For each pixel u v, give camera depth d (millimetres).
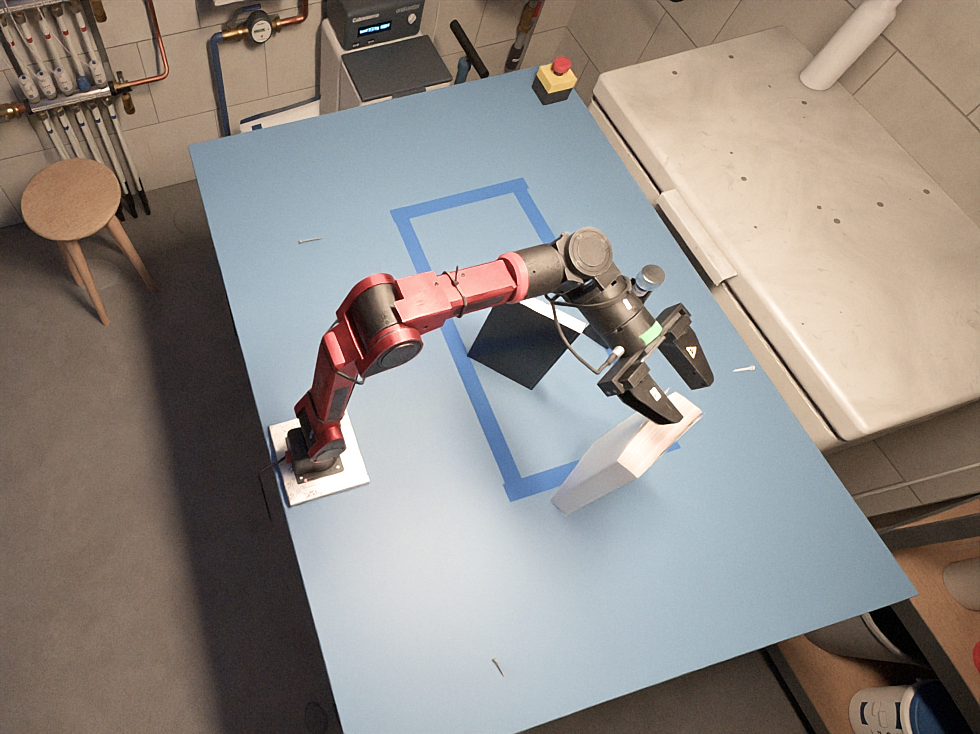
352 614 913
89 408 1962
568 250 634
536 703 860
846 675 1507
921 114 1297
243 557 1758
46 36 1656
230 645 1659
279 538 1780
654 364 1084
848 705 1480
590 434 1030
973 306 1098
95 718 1588
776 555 943
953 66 1221
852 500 978
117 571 1745
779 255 1151
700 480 994
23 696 1612
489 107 1360
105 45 1787
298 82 2114
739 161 1250
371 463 1013
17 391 1991
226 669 1634
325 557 949
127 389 1989
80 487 1852
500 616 910
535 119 1343
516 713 855
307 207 1244
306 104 1925
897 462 1531
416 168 1286
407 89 1691
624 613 909
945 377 1040
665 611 910
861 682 1501
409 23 1754
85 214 1688
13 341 2070
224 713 1590
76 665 1642
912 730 1292
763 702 1589
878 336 1075
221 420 1939
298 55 2018
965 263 1137
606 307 647
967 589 1191
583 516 971
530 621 906
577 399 1057
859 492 1646
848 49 1246
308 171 1286
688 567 937
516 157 1296
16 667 1642
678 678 1614
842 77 1424
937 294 1109
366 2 1685
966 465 1388
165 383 1997
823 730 1472
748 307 1153
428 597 922
